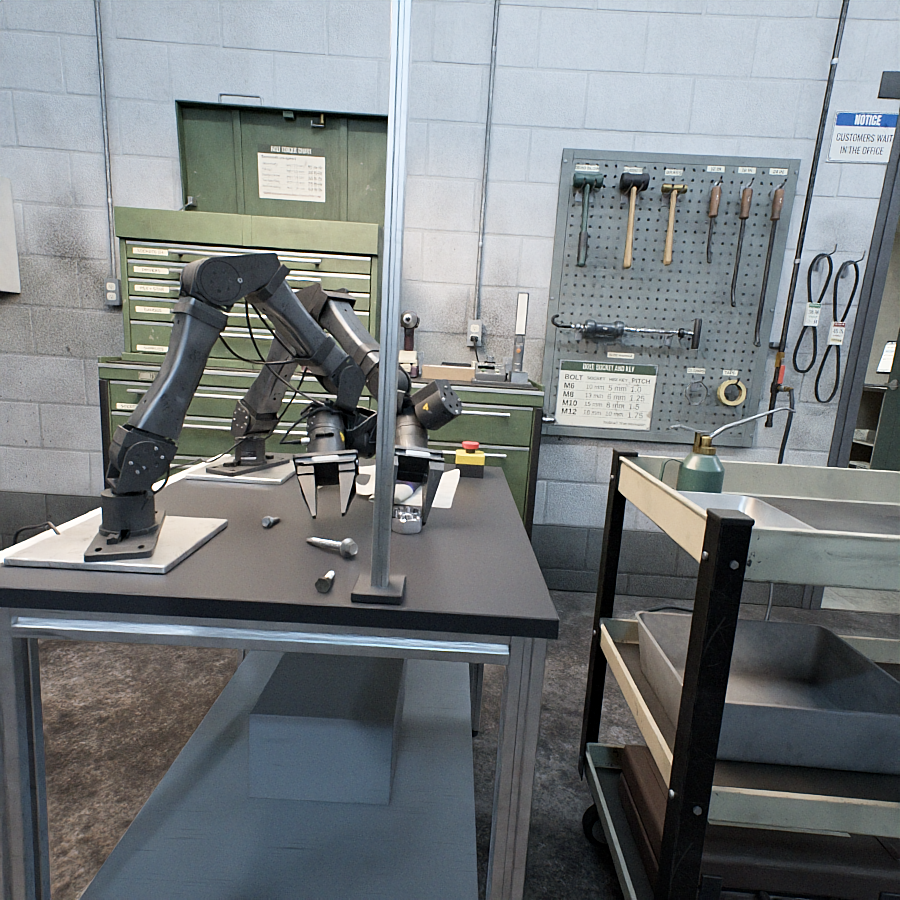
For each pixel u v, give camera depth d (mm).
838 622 2482
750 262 2317
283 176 2256
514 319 2398
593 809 1257
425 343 2423
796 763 878
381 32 2215
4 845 737
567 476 2516
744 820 773
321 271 1870
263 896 871
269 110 2181
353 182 2256
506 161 2289
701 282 2334
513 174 2297
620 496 1185
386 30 2214
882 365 5423
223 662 1881
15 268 2381
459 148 2283
